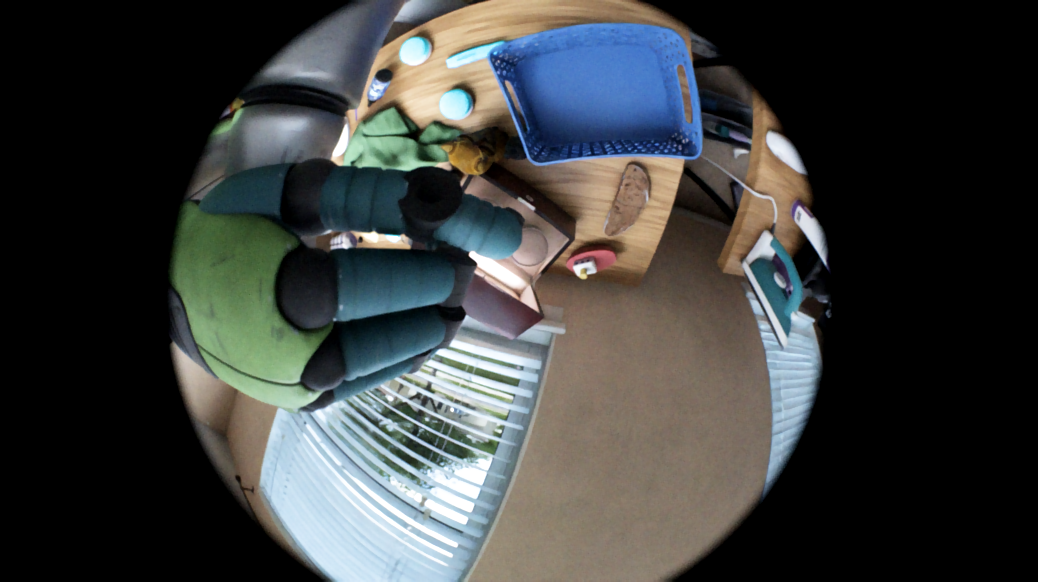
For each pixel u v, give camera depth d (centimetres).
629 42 8.5
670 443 27.6
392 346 5.3
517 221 5.6
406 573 13.5
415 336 6.0
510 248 5.6
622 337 46.9
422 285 5.1
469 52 17.7
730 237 29.5
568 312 54.6
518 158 28.8
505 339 62.2
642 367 40.9
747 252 26.1
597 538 18.2
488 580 13.5
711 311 43.8
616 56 12.4
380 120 29.2
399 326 5.6
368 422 46.9
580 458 31.8
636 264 46.0
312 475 31.6
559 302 57.1
